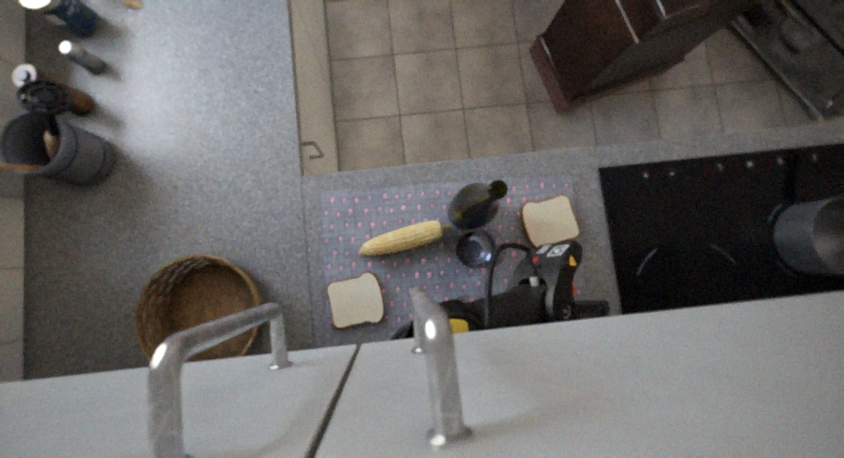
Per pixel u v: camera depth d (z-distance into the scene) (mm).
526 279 520
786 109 1870
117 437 162
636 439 117
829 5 1549
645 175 888
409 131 1842
